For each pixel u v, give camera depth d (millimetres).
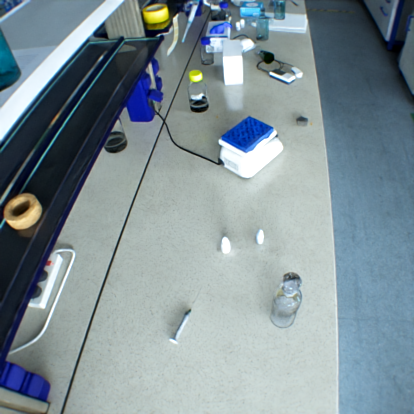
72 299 993
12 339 542
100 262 1069
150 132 1462
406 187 2292
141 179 1287
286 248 1046
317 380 794
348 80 3199
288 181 1218
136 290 998
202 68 1777
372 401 1475
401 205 2198
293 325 892
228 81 1635
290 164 1271
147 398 801
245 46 1857
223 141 1189
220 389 804
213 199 1195
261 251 1048
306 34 1972
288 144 1341
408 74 2887
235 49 1578
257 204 1164
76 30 670
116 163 1356
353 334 1701
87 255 1090
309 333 873
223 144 1196
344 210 2216
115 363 863
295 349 850
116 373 846
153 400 797
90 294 1000
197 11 2239
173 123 1487
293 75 1667
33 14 812
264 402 774
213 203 1183
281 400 773
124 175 1308
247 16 2199
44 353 888
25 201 713
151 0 1494
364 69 3322
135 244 1103
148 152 1380
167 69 1804
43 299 970
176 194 1224
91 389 821
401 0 3097
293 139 1358
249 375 820
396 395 1475
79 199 1250
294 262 1013
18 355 886
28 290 592
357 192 2302
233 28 2090
